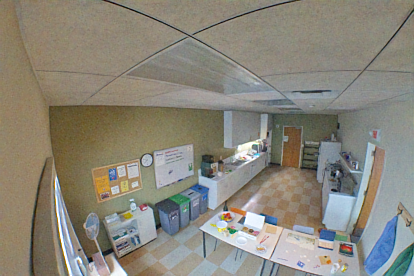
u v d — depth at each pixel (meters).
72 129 1.818
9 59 0.171
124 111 2.488
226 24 0.366
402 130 1.034
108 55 0.498
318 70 0.673
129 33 0.374
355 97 1.275
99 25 0.302
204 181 4.113
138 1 0.248
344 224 2.477
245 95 1.705
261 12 0.301
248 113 5.954
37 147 0.562
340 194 2.608
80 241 1.808
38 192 0.406
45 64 0.421
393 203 1.020
